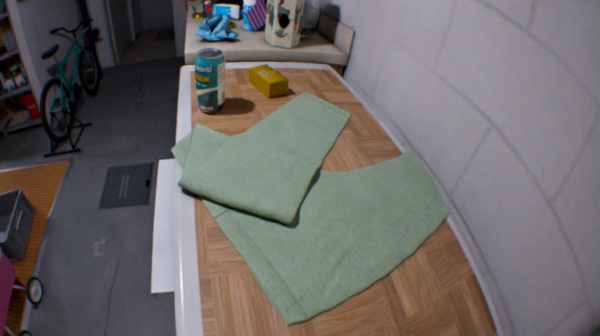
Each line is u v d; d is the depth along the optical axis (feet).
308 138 1.546
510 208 0.824
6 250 3.268
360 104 1.945
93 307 3.234
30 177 5.018
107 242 4.054
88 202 4.633
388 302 0.844
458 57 1.138
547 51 0.369
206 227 1.107
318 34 3.118
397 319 0.787
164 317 3.272
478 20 0.856
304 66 2.434
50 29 5.602
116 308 3.281
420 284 0.877
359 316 0.820
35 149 5.791
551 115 0.445
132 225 4.333
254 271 0.955
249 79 2.067
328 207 1.176
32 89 5.505
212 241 1.060
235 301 0.884
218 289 0.915
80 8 7.258
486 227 1.031
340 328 0.796
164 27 13.449
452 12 1.065
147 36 12.504
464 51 1.067
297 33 2.481
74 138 6.101
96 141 5.993
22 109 6.897
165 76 8.573
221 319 0.835
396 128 2.002
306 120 1.687
